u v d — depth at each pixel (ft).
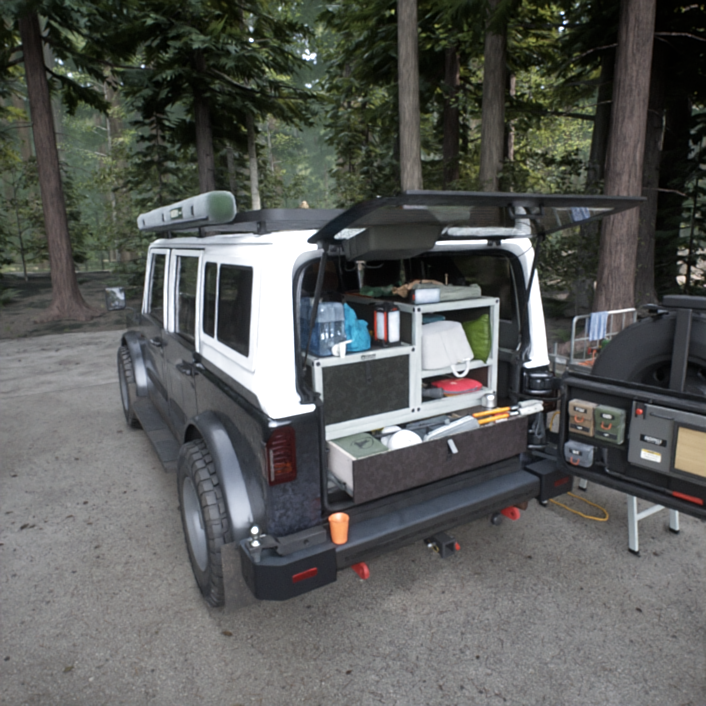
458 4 25.056
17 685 7.162
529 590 8.813
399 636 7.878
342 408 7.324
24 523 11.329
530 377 8.401
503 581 9.070
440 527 7.495
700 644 7.592
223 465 7.555
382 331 7.778
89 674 7.317
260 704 6.768
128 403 15.920
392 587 8.982
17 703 6.880
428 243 6.198
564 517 11.062
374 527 7.117
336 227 5.532
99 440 16.003
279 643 7.797
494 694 6.847
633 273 24.233
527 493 8.308
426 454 7.180
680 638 7.712
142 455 14.800
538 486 8.450
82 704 6.843
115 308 14.652
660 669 7.176
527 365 8.451
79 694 6.996
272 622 8.228
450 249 7.693
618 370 7.582
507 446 7.976
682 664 7.250
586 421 7.544
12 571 9.670
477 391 8.677
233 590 7.318
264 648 7.708
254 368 6.774
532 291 8.440
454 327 8.170
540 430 8.495
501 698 6.786
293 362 6.442
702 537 10.227
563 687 6.928
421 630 7.988
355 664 7.381
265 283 6.444
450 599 8.635
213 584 7.733
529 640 7.741
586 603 8.485
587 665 7.270
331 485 7.443
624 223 23.659
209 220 7.249
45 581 9.361
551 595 8.691
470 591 8.835
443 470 7.391
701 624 7.975
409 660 7.428
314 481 6.784
